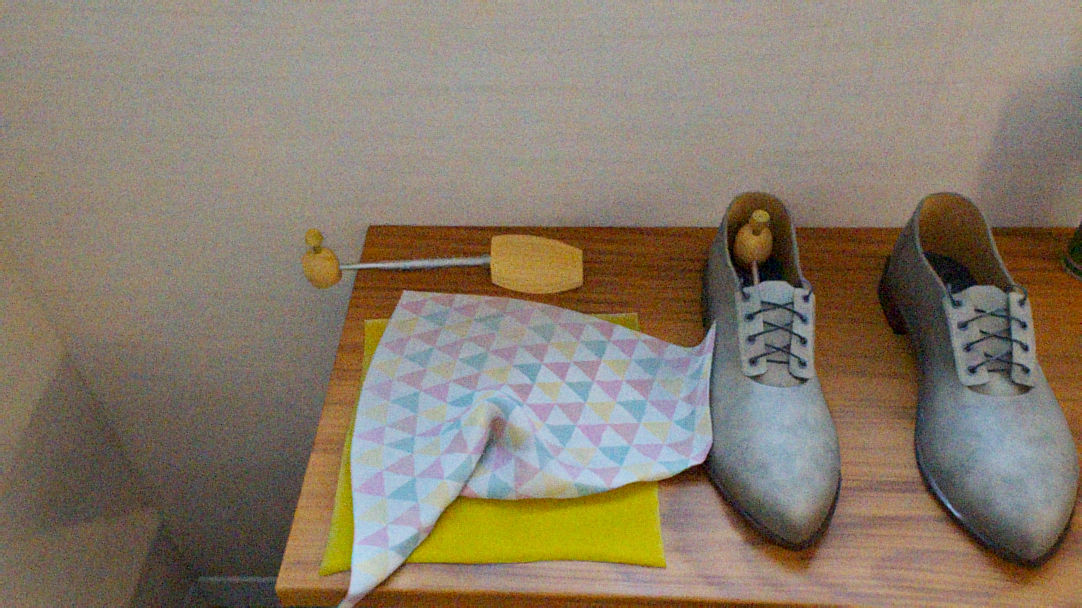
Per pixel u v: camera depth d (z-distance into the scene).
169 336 1.092
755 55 0.804
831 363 0.805
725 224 0.806
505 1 0.779
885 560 0.677
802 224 0.932
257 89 0.850
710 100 0.836
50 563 1.099
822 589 0.662
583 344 0.825
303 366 1.120
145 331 1.088
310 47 0.818
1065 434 0.697
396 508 0.703
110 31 0.818
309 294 1.033
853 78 0.816
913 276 0.788
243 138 0.889
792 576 0.669
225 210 0.953
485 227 0.944
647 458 0.730
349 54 0.820
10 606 1.030
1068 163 0.871
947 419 0.707
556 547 0.687
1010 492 0.660
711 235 0.925
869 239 0.914
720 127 0.856
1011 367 0.714
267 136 0.886
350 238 0.972
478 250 0.920
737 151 0.874
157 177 0.927
